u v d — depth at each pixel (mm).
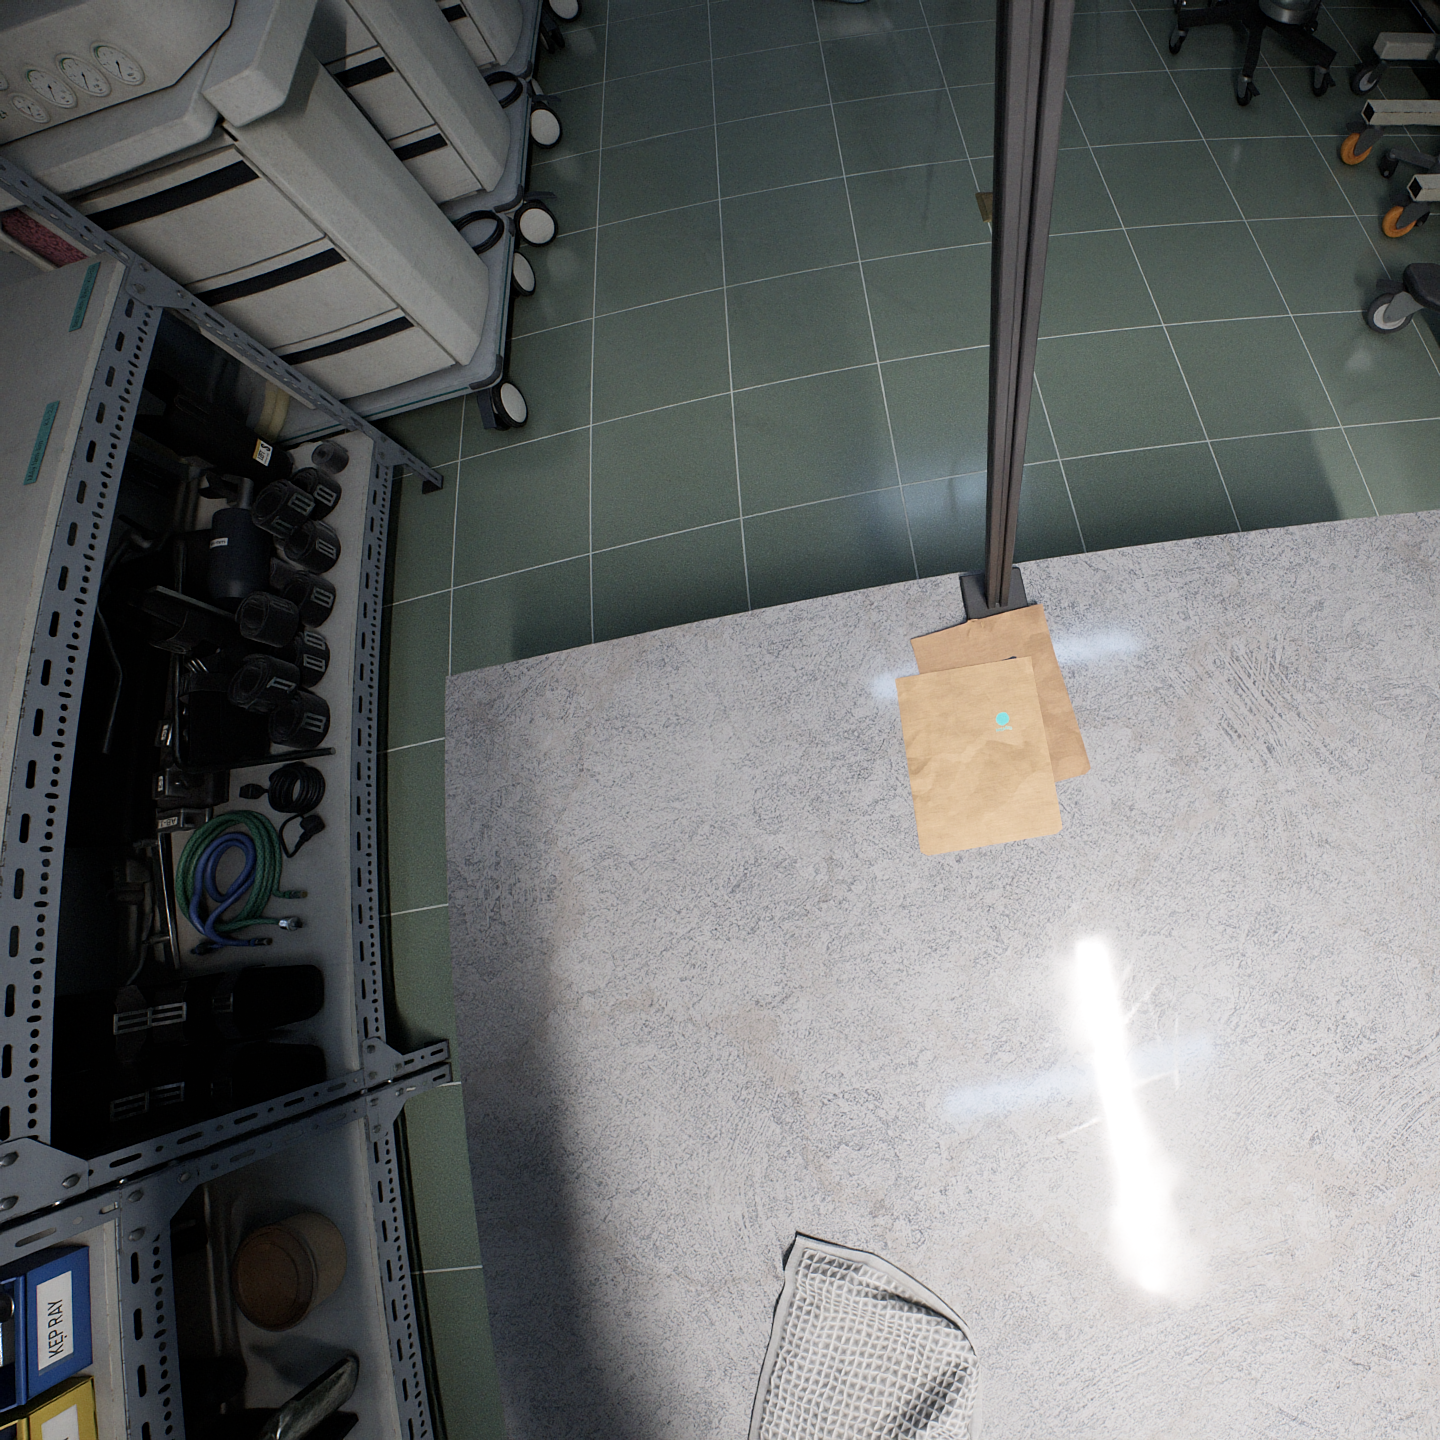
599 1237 482
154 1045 829
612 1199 489
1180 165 1681
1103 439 1464
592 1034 519
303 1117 856
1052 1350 468
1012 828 559
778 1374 453
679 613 1366
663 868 550
